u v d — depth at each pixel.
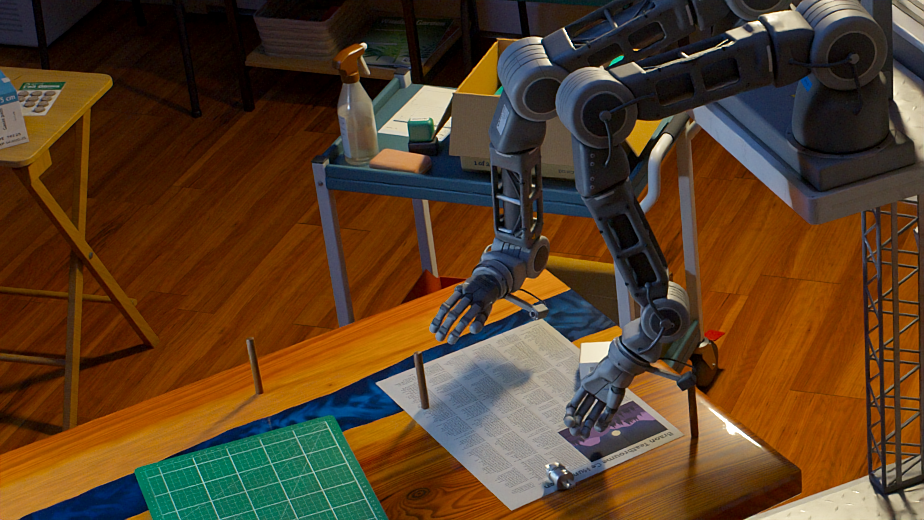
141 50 6.440
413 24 5.852
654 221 5.589
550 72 3.485
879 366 4.204
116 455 3.509
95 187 5.788
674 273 5.385
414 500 3.398
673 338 3.383
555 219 5.607
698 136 5.948
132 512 3.388
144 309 5.302
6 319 5.279
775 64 3.307
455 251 5.490
